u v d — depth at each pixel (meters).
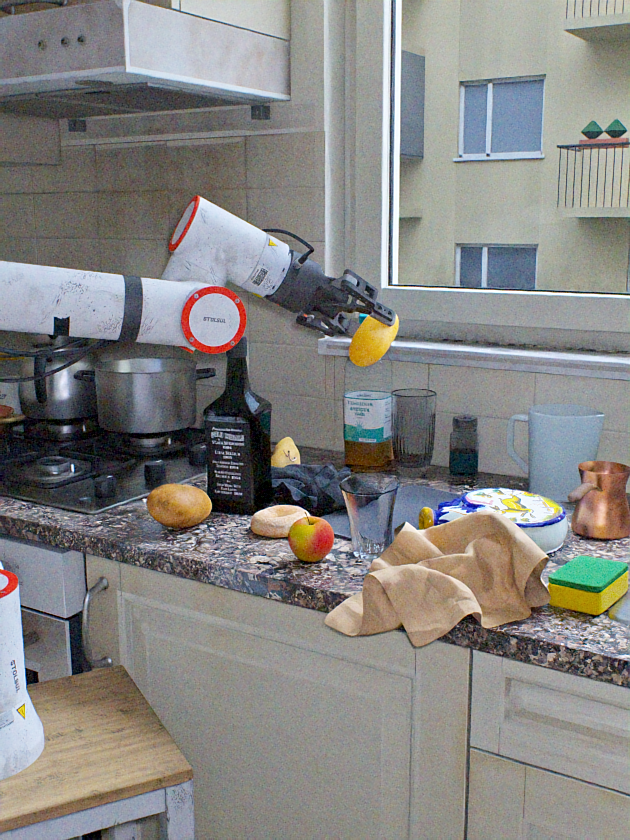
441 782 1.183
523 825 1.134
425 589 1.079
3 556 1.490
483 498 1.376
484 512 1.159
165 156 1.968
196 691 1.381
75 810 1.063
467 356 1.660
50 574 1.438
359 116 1.773
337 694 1.246
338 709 1.250
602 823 1.079
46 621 1.463
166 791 1.112
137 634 1.432
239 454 1.447
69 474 1.672
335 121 1.792
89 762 1.133
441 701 1.162
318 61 1.744
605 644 1.024
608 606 1.109
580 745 1.078
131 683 1.325
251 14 1.657
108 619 1.450
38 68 1.512
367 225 1.805
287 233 1.240
